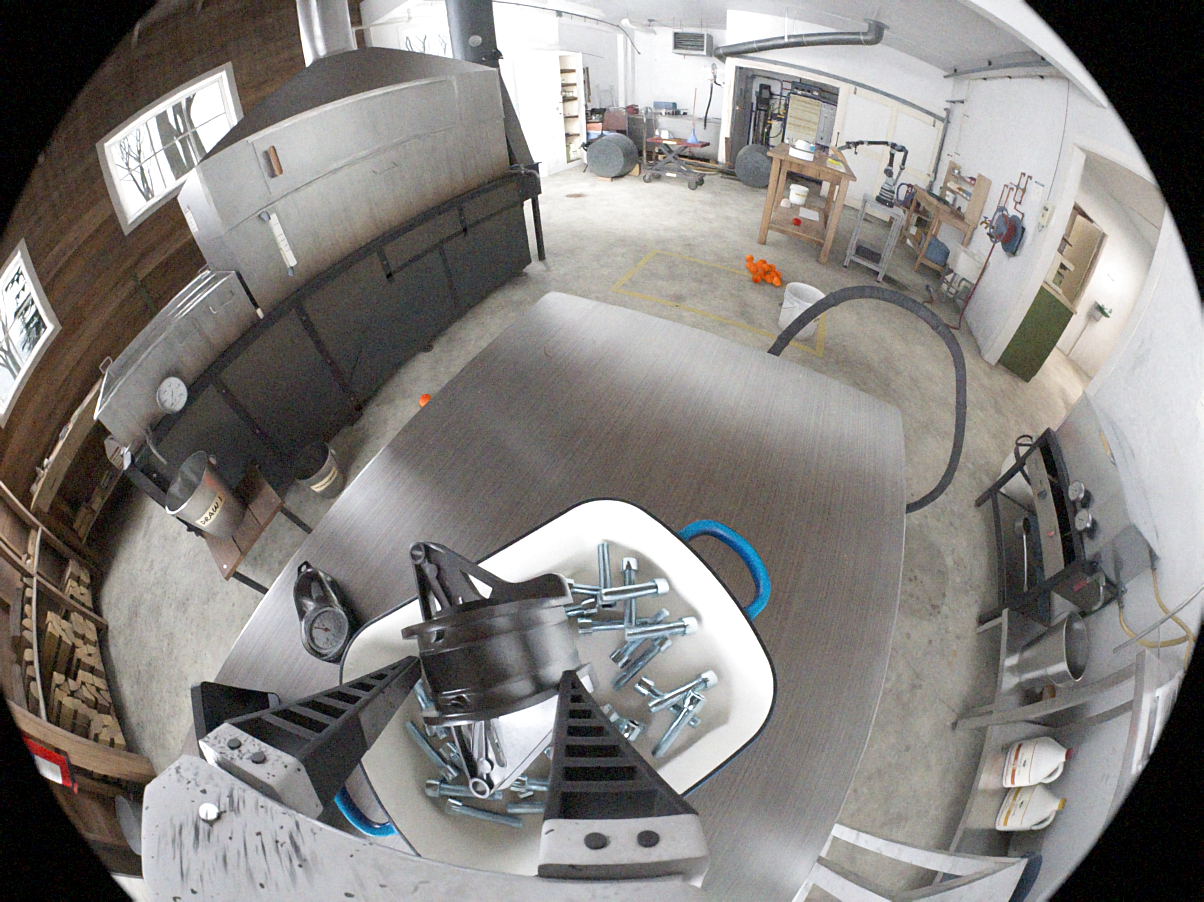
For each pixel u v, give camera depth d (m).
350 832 0.201
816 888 0.516
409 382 1.866
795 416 0.479
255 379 1.129
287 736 0.064
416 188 1.429
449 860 0.168
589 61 4.288
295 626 0.329
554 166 4.543
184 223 1.401
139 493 1.520
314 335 1.314
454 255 1.847
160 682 0.822
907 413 1.608
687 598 0.325
